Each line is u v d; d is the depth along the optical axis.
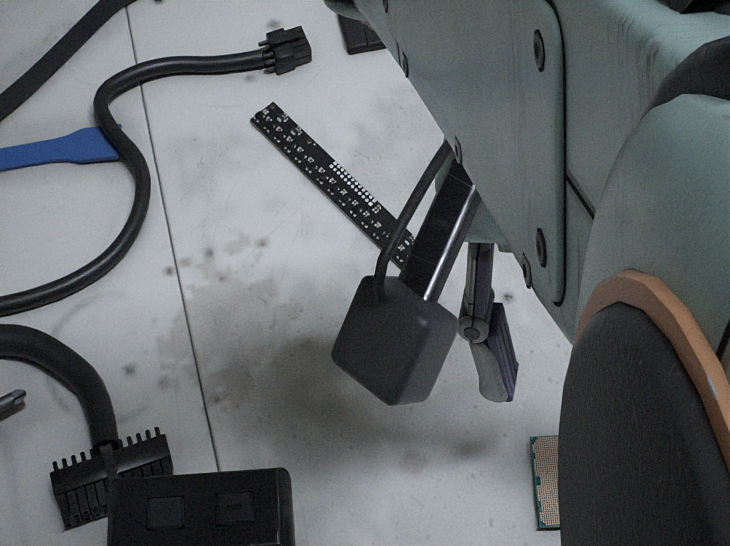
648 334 0.082
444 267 0.361
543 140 0.149
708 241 0.077
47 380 0.563
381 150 0.639
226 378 0.567
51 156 0.629
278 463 0.545
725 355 0.075
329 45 0.677
